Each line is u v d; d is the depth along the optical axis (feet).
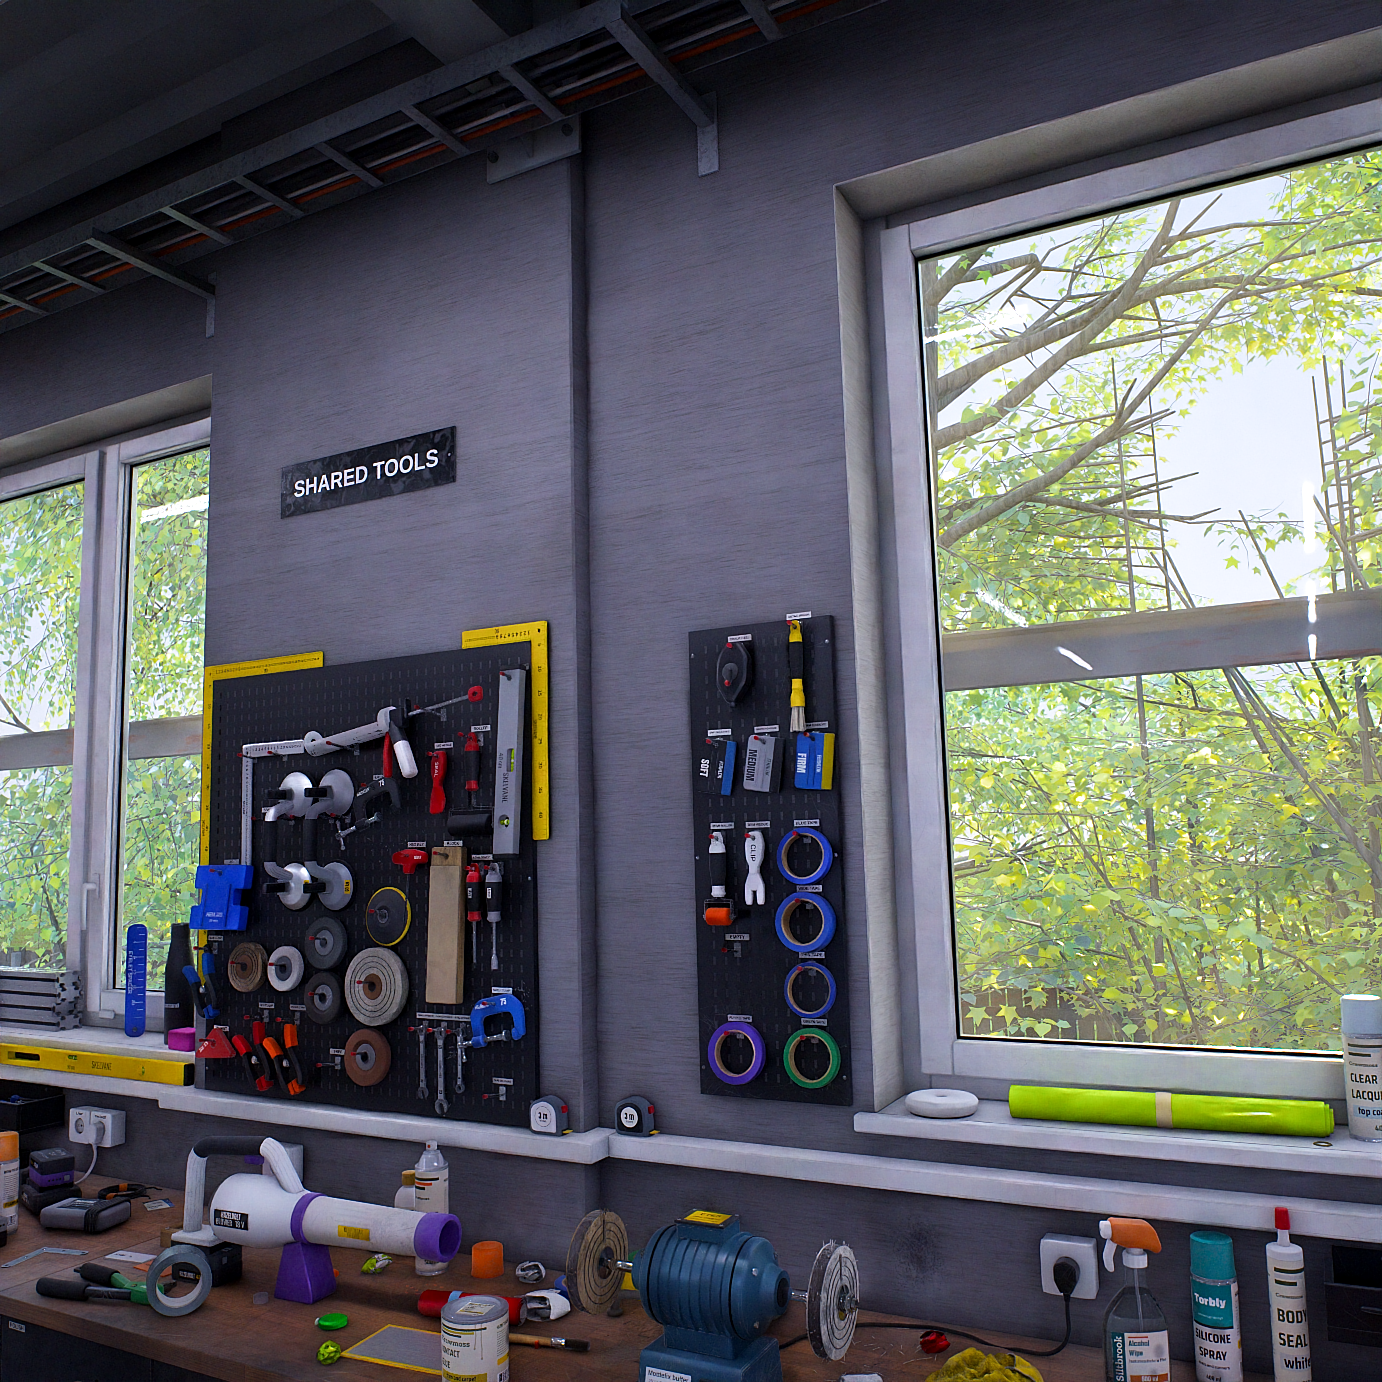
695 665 7.626
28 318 10.897
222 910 8.975
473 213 8.737
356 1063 8.294
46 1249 8.023
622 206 8.335
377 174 8.776
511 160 8.553
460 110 8.088
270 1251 7.949
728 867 7.372
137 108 10.349
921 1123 6.595
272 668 9.214
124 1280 7.209
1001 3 7.132
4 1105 9.947
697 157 8.075
